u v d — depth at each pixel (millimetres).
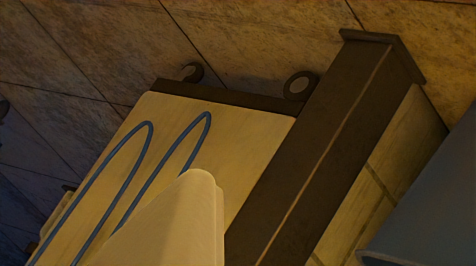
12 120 4493
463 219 2486
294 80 3003
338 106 2640
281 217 2526
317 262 2622
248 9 2918
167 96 3182
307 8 2773
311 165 2573
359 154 2652
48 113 4231
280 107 2961
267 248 2496
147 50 3399
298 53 2963
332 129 2607
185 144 3032
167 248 94
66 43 3657
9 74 4124
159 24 3231
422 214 2544
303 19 2822
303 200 2549
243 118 2986
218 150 2960
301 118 2673
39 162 4728
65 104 4074
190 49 3253
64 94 4005
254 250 2507
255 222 2553
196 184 101
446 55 2629
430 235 2498
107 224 2994
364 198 2700
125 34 3390
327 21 2773
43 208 5213
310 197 2562
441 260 2443
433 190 2574
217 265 97
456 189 2547
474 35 2514
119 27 3374
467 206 2504
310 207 2567
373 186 2716
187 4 3059
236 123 2987
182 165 2991
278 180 2594
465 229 2467
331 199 2609
